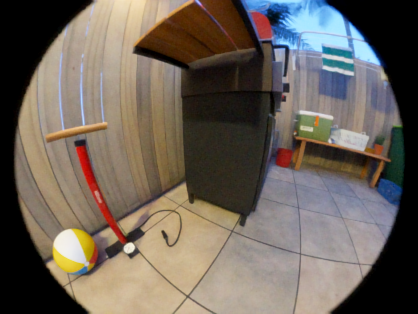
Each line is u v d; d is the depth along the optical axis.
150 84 0.602
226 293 0.284
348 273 0.191
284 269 0.341
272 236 0.527
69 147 0.317
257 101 0.400
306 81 1.182
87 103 0.346
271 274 0.334
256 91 0.387
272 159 1.710
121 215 0.604
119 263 0.339
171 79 0.718
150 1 0.328
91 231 0.414
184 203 0.808
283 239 0.496
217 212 0.733
